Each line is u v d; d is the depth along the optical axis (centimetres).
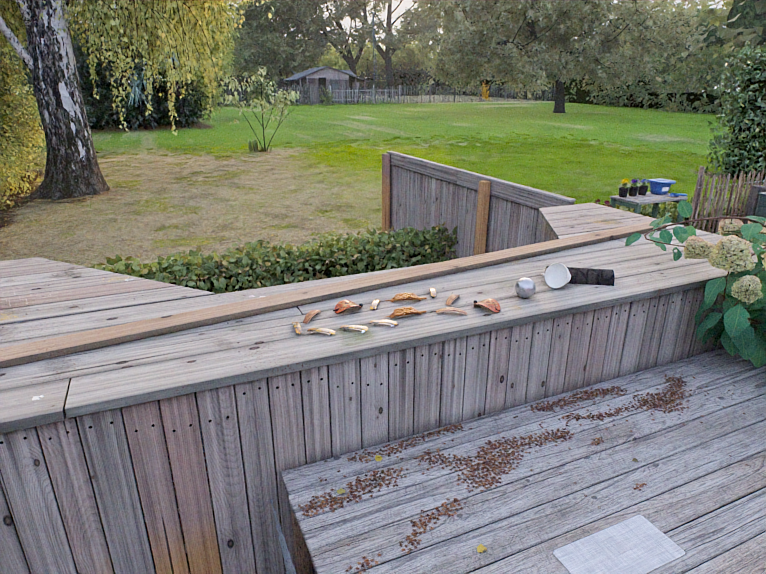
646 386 203.0
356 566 126.6
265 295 194.8
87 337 155.9
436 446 169.4
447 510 142.9
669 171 1139.1
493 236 427.8
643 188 517.5
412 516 142.2
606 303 189.8
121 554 146.9
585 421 181.7
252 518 161.0
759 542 132.2
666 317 210.6
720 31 2898.2
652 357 215.5
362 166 1160.8
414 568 126.0
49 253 594.6
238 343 157.6
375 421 168.0
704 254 207.6
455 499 146.7
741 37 2816.2
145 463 140.9
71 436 130.6
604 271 204.3
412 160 521.2
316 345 156.1
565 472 157.7
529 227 387.6
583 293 195.1
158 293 196.3
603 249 249.4
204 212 772.9
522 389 190.5
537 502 146.1
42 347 149.8
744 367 216.2
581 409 188.6
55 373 140.9
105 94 1948.9
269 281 421.6
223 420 146.2
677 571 124.5
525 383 190.1
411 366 166.6
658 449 167.3
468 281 208.1
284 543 138.3
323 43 4341.8
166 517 148.8
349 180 1003.3
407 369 166.3
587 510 143.2
